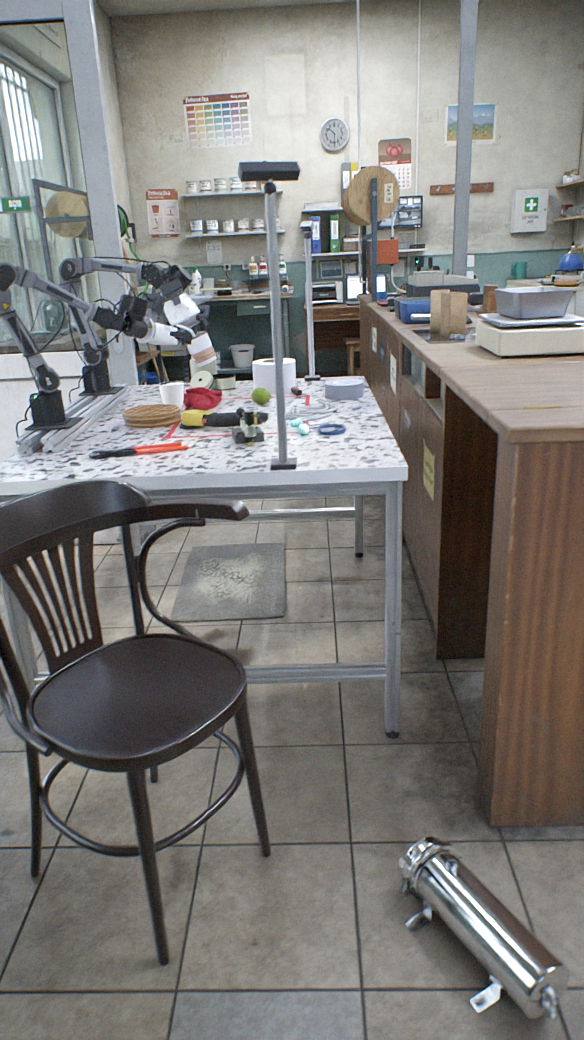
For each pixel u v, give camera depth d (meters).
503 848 1.531
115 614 2.624
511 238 6.664
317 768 1.794
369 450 1.747
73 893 1.473
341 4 6.035
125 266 2.281
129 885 1.485
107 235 2.780
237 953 1.330
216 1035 1.192
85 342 2.373
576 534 1.328
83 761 1.187
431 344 2.345
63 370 2.976
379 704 2.033
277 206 6.616
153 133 6.424
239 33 6.130
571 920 1.362
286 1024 1.203
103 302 2.872
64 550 1.447
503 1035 1.171
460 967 1.284
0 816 1.688
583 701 1.460
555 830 1.571
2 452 3.127
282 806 1.677
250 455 1.754
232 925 1.386
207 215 6.660
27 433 1.915
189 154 6.478
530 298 1.961
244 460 1.714
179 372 7.196
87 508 1.453
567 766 1.521
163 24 6.120
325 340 6.987
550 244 6.674
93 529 1.465
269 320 6.989
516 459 1.281
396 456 1.686
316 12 6.061
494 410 1.394
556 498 1.304
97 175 2.704
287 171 1.426
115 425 2.143
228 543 3.218
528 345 1.962
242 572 2.898
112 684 1.386
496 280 6.802
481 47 6.122
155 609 1.568
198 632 2.470
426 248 6.437
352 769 1.785
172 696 1.338
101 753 1.189
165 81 6.274
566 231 6.630
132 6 5.892
